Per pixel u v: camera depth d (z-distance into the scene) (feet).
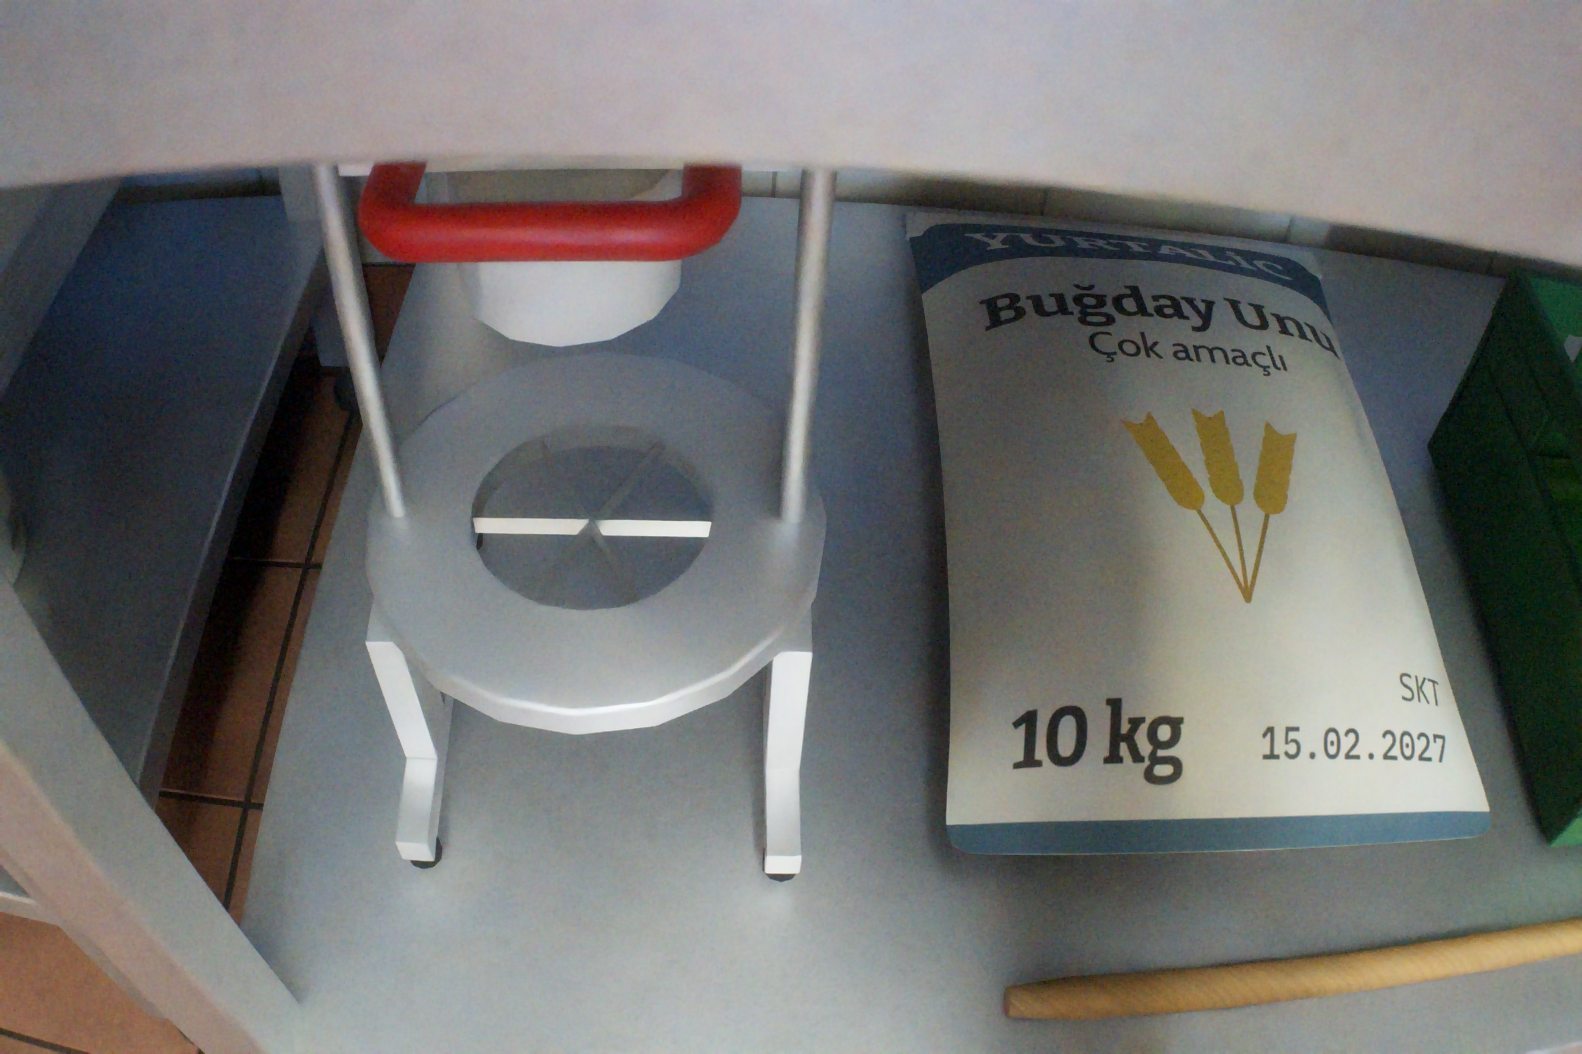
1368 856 2.073
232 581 3.101
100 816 1.184
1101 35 0.456
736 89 0.479
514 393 1.996
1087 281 2.554
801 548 1.839
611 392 2.007
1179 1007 1.852
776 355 2.746
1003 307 2.523
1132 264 2.620
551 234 1.216
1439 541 2.539
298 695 2.161
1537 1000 1.885
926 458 2.588
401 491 1.799
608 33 0.459
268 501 3.269
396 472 1.768
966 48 0.463
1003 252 2.687
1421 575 2.478
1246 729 1.995
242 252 2.899
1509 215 0.504
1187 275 2.591
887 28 0.458
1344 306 3.001
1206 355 2.395
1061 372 2.353
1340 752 1.998
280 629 3.023
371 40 0.456
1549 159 0.478
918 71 0.472
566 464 2.526
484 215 1.213
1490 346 2.368
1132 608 2.060
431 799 1.953
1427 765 2.012
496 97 0.480
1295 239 3.247
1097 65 0.466
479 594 1.757
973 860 2.054
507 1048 1.806
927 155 0.502
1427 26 0.437
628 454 2.550
